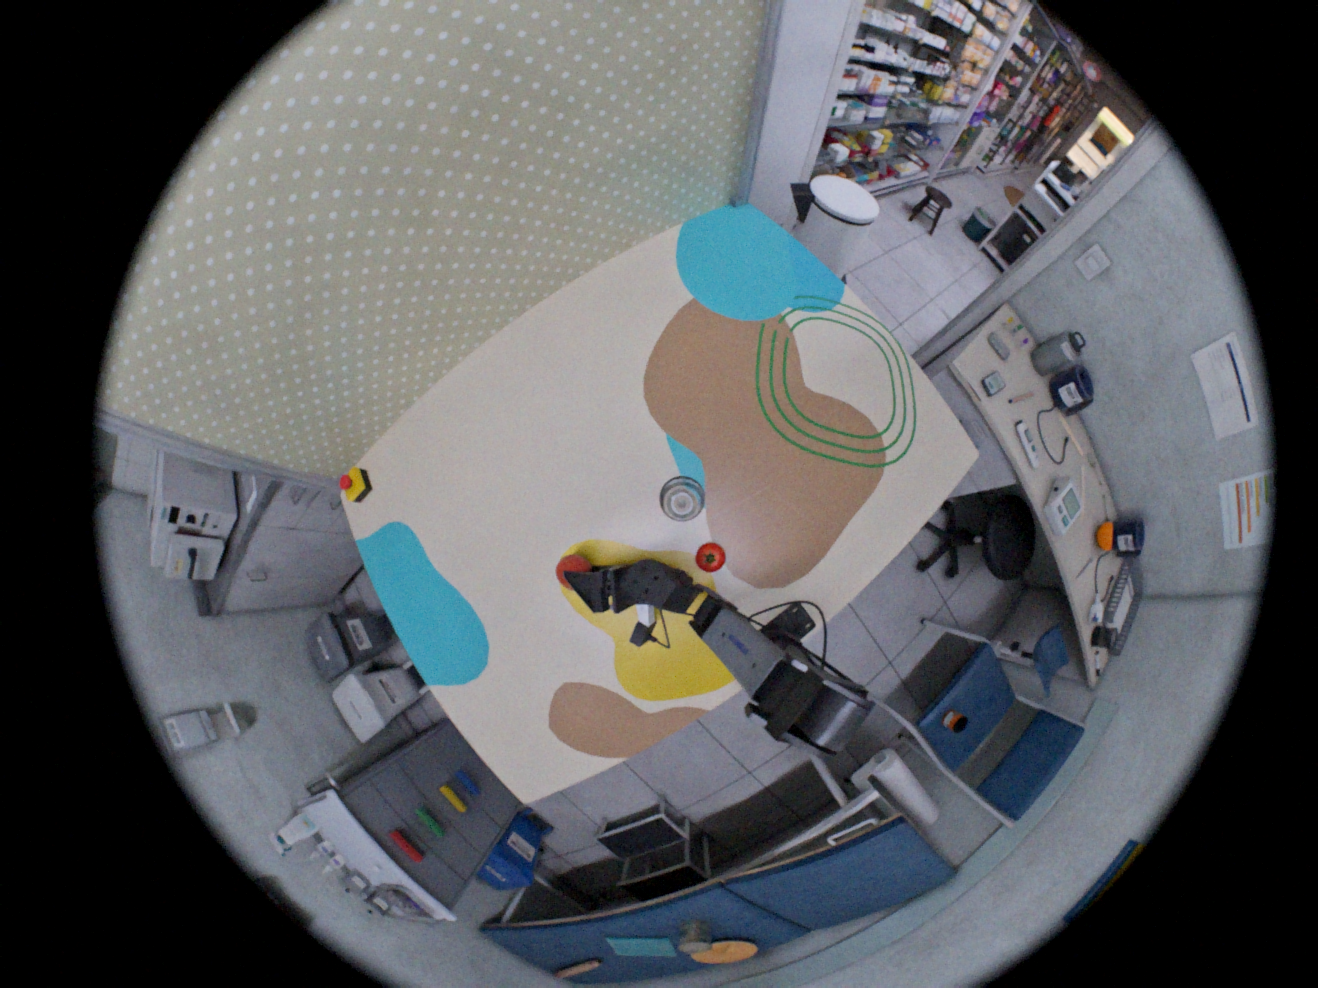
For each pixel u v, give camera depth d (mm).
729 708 1304
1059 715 598
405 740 1123
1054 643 667
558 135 431
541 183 512
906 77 780
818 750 276
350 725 848
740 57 397
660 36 302
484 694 648
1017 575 910
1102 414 642
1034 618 1156
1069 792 336
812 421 763
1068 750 446
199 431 235
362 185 269
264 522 603
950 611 1365
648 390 772
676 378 777
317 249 287
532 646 674
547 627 682
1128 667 462
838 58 595
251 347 281
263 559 663
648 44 313
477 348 794
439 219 435
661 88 426
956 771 858
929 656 1328
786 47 521
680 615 691
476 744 620
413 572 695
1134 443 535
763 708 319
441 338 679
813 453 750
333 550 1017
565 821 1166
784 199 1322
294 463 537
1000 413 739
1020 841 336
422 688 1248
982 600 1369
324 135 148
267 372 344
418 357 668
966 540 1203
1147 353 373
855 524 724
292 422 469
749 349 792
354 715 860
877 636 1354
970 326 1030
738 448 751
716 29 312
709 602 518
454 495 729
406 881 328
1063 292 586
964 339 1018
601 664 670
